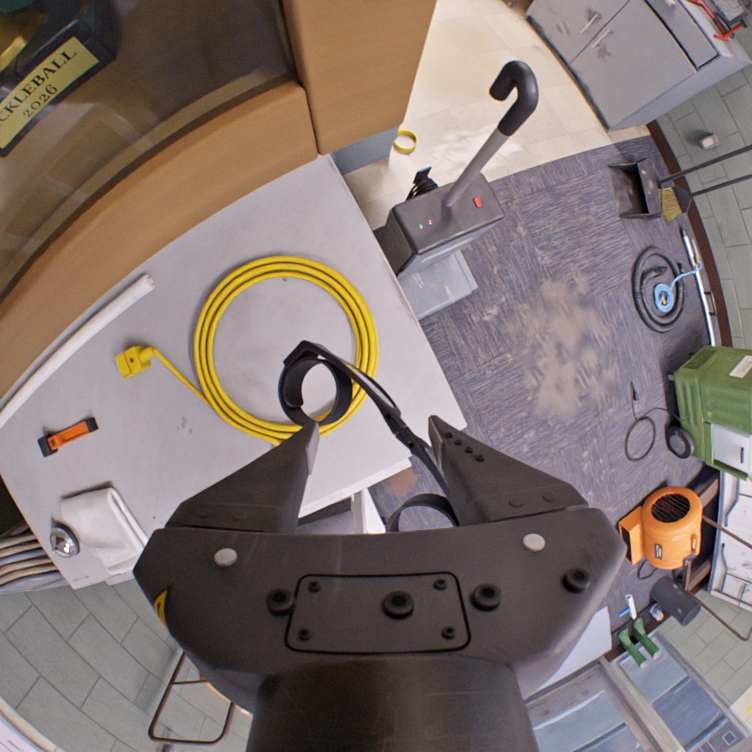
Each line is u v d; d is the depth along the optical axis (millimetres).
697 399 1294
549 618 50
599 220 1415
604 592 56
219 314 476
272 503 103
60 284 86
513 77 298
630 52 840
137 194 76
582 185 1385
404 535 80
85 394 488
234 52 92
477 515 97
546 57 1266
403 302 505
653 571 1771
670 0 451
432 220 735
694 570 1873
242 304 490
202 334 475
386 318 506
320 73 68
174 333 488
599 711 2190
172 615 53
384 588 63
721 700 822
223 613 55
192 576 63
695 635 1476
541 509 92
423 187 780
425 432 534
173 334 488
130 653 932
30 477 499
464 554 72
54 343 470
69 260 79
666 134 1247
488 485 108
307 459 148
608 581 58
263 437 500
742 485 1309
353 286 490
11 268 71
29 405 479
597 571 59
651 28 648
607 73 1048
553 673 53
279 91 72
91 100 89
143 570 63
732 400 1046
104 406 494
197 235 469
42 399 481
